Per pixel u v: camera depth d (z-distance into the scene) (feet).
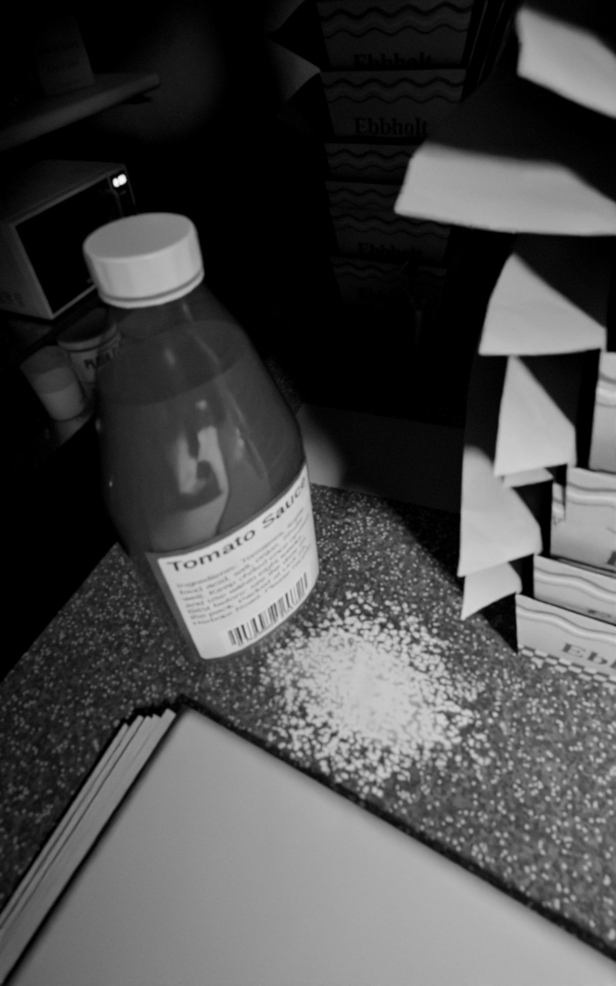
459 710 0.985
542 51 0.371
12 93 5.283
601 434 0.654
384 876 0.806
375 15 1.345
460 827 0.860
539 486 0.850
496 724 0.964
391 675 1.042
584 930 0.767
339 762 0.942
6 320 5.196
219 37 8.543
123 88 5.117
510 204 0.472
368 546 1.265
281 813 0.874
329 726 0.986
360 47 1.410
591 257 0.691
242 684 1.056
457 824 0.863
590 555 0.785
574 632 0.882
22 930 0.806
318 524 1.325
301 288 8.231
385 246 1.741
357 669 1.056
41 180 5.237
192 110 9.484
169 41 8.906
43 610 4.563
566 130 0.586
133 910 0.805
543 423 0.664
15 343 4.867
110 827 0.882
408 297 1.686
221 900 0.803
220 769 0.929
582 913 0.779
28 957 0.780
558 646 0.946
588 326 0.588
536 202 0.484
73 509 5.368
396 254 1.749
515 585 0.876
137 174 10.805
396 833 0.842
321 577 1.216
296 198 9.715
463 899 0.781
